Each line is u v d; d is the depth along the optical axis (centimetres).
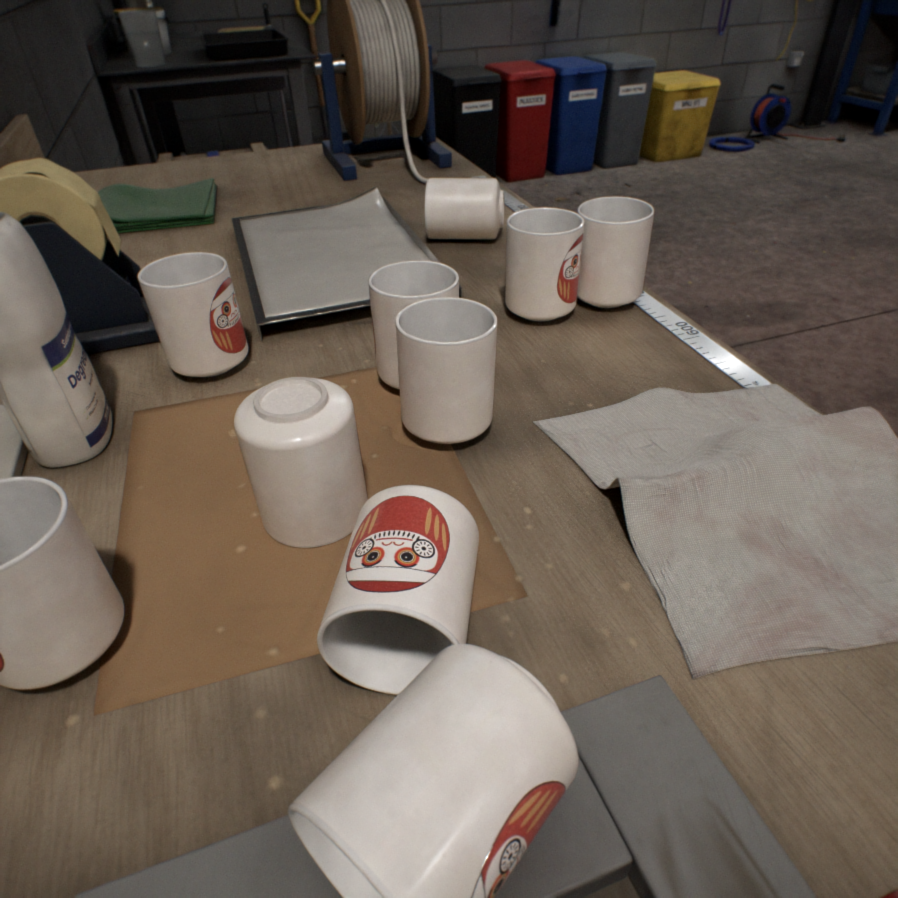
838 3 435.5
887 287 272.7
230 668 36.6
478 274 77.7
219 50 222.8
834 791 30.5
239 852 27.4
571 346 63.7
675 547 42.4
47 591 32.1
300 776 31.8
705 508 43.8
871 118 501.4
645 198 371.3
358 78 99.8
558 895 25.9
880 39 474.1
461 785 22.3
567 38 402.8
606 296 67.2
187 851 29.3
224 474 49.9
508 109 375.6
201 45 260.5
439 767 22.5
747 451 44.7
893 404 207.3
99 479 50.0
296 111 240.2
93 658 35.8
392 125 399.1
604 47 413.3
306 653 37.2
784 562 41.0
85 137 169.3
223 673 36.4
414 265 56.6
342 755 24.3
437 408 48.2
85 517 46.7
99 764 32.6
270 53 228.3
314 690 35.4
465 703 24.3
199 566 42.7
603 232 63.2
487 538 43.8
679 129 416.9
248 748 33.0
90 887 28.3
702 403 55.0
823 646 36.4
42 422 48.3
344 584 32.6
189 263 60.0
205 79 225.7
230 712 34.6
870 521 43.7
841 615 37.7
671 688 34.8
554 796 24.5
